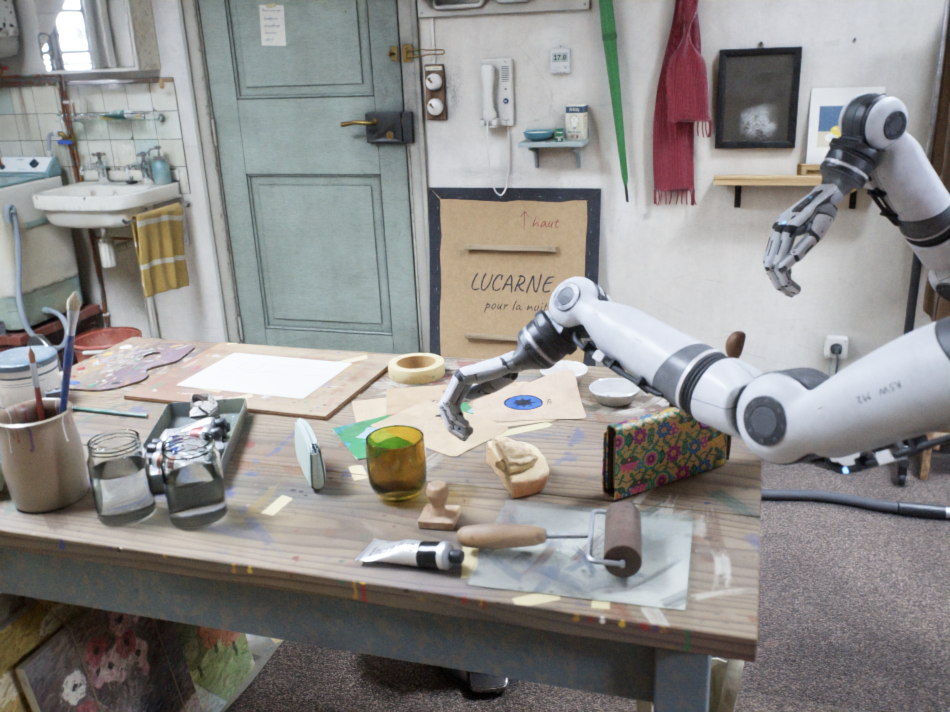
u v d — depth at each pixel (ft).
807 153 9.502
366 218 11.410
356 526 3.751
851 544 7.988
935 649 6.613
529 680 3.506
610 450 3.846
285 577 3.468
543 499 3.902
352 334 12.009
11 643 4.835
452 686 6.453
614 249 10.588
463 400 3.940
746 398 2.906
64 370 3.916
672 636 3.047
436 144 10.804
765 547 8.000
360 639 3.691
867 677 6.361
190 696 5.918
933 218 4.067
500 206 10.770
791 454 2.816
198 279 12.438
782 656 6.610
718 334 10.558
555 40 10.009
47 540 3.788
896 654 6.579
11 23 11.676
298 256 11.878
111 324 13.140
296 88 11.135
